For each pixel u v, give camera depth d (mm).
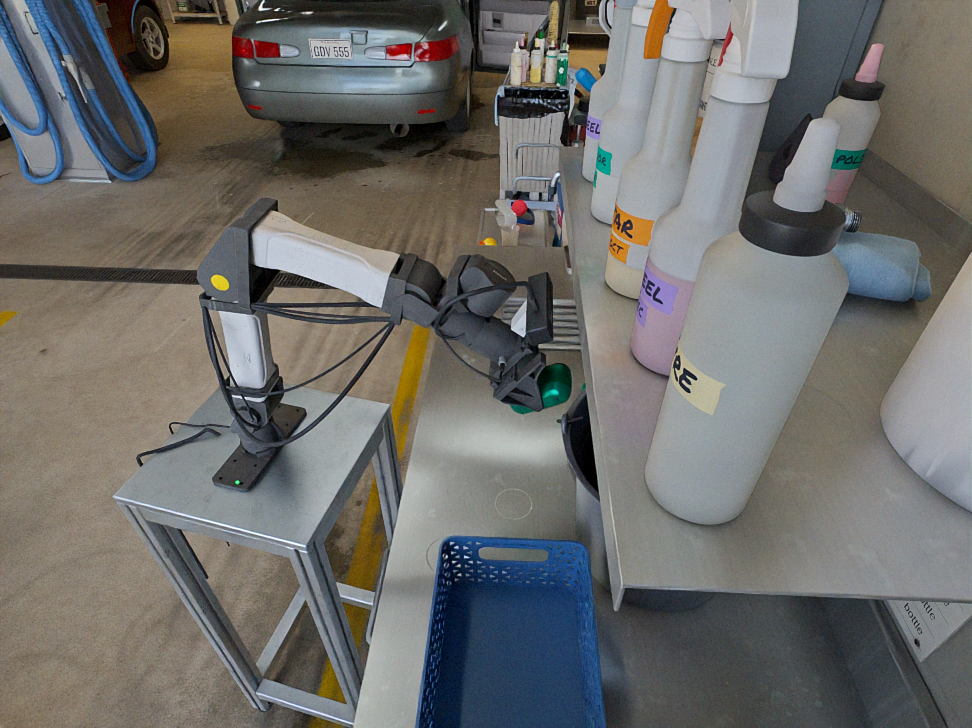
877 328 492
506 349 784
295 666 1589
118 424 2314
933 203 645
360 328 2856
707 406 280
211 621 1183
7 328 2822
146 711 1496
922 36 683
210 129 5318
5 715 1485
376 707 704
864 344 474
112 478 2098
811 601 818
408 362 2648
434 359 1243
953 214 615
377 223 3795
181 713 1494
